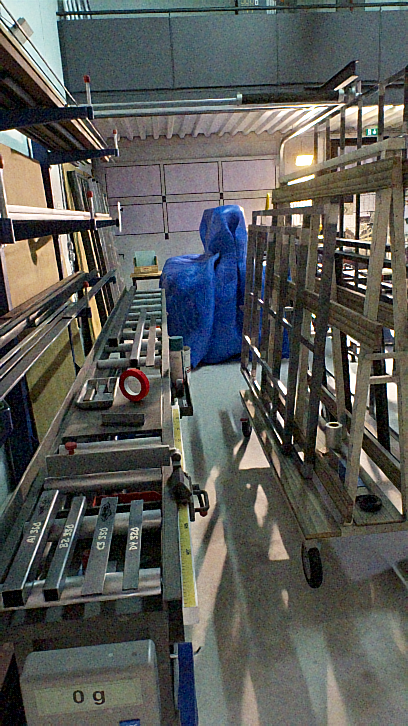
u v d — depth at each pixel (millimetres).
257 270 3717
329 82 5887
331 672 1819
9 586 952
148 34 6262
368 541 2522
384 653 1884
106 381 2232
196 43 6332
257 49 6407
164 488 1373
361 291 4152
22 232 2875
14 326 2550
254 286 3729
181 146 8479
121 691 857
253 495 2994
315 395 2413
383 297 3739
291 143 8612
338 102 5477
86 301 3022
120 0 7865
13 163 3470
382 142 1814
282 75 6508
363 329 1917
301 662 1866
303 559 2297
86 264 6483
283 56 6453
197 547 2550
